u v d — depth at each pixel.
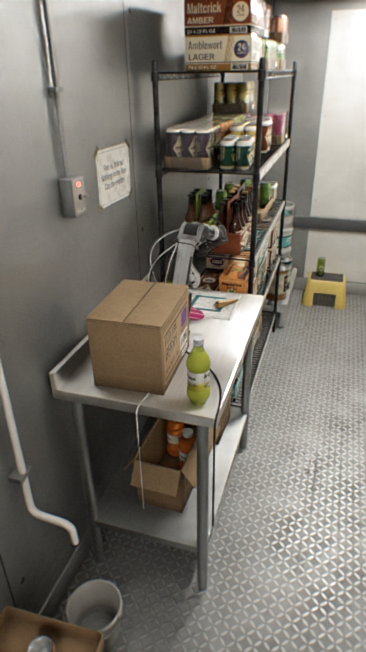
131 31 1.793
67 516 1.791
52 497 1.663
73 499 1.821
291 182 3.968
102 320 1.427
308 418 2.730
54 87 1.335
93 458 1.949
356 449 2.502
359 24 3.349
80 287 1.665
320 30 3.436
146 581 1.872
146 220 2.176
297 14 3.434
